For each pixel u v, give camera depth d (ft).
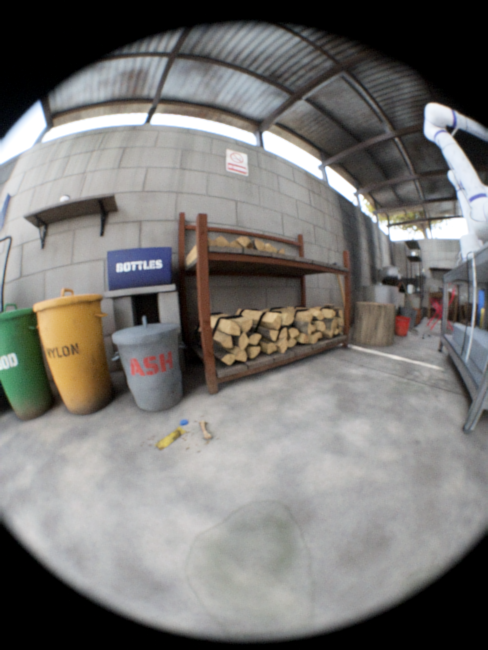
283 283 4.872
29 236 1.311
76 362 1.432
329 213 5.641
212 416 1.856
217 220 3.598
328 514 0.646
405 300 7.552
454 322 6.472
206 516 0.702
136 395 1.808
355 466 0.988
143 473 0.974
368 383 2.256
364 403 1.808
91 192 1.940
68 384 1.360
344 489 0.810
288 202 4.544
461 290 6.367
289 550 0.442
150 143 2.194
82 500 0.484
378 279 8.876
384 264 9.449
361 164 5.580
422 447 0.868
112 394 2.007
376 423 1.414
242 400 2.186
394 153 3.685
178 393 2.098
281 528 0.609
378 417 1.495
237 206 3.772
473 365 1.066
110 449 1.126
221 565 0.351
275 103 2.438
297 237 4.912
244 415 1.873
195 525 0.620
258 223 4.154
